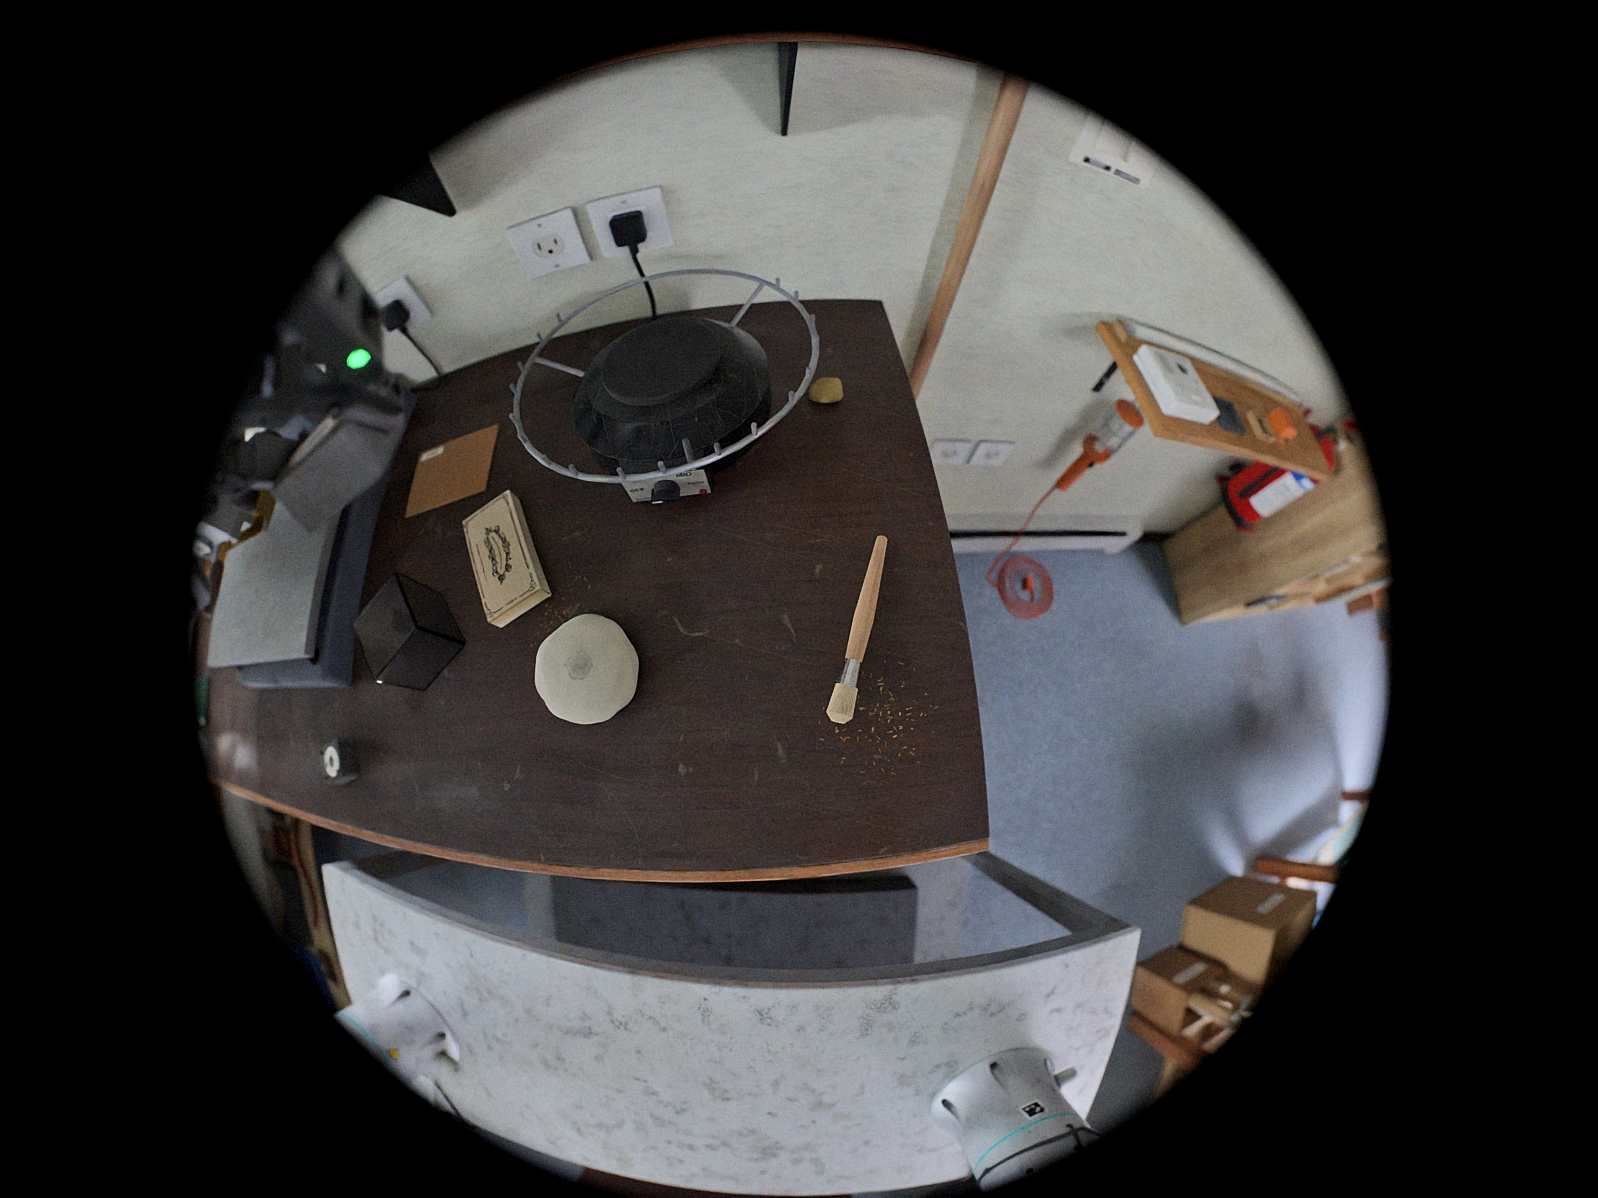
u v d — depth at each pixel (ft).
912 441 1.439
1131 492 3.373
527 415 1.497
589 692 1.162
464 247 1.011
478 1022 1.070
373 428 0.370
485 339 1.504
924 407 2.413
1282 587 2.665
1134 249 1.122
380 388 0.333
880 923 2.676
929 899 3.002
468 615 1.302
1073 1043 1.049
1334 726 3.802
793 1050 1.106
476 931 1.212
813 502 1.381
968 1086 0.975
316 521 0.360
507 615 1.254
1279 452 1.454
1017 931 3.511
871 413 1.467
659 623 1.292
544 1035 1.083
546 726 1.219
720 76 0.622
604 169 0.898
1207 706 4.000
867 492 1.389
